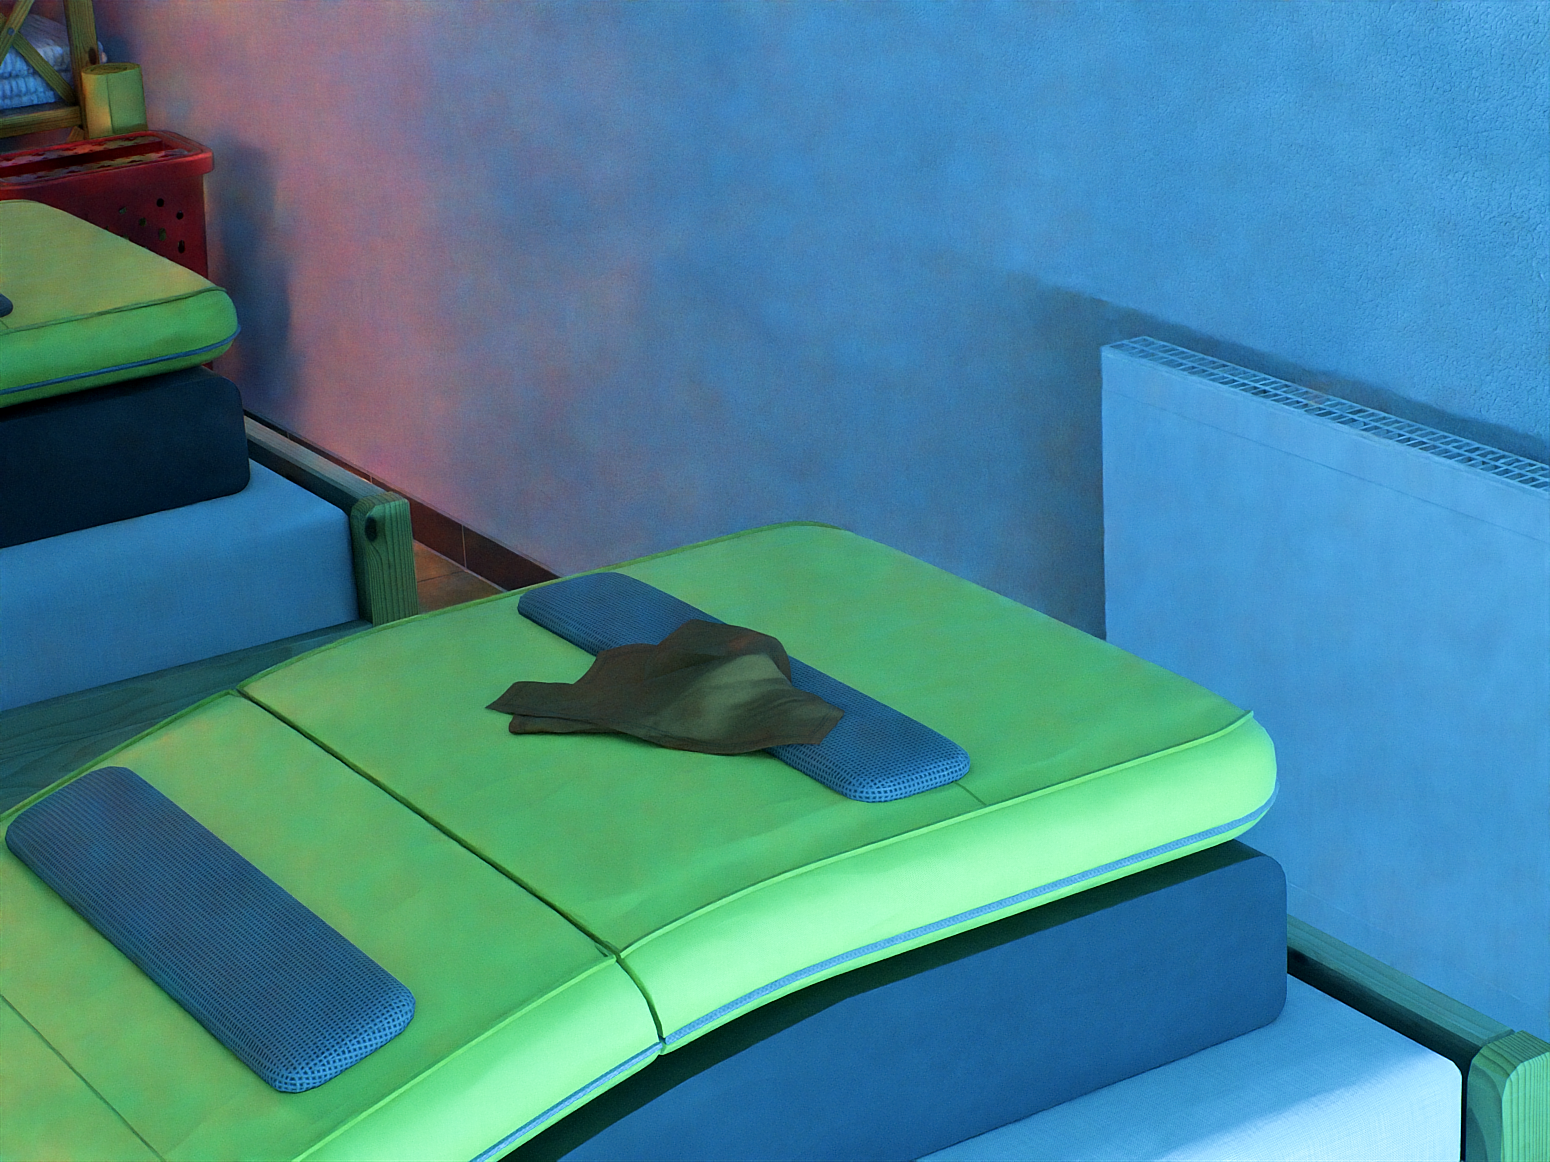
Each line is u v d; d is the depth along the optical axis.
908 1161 2.226
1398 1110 2.290
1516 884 3.130
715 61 4.201
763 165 4.160
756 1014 2.161
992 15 3.681
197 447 3.611
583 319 4.659
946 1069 2.222
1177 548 3.456
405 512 3.587
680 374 4.460
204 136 5.669
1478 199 3.103
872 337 4.038
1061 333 3.708
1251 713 2.350
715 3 4.169
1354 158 3.234
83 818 2.371
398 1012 2.054
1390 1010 2.408
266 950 2.146
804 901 2.121
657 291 4.462
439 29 4.831
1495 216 3.089
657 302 4.469
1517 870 3.124
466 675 2.472
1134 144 3.520
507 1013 2.050
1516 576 3.034
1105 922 2.266
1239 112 3.364
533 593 2.591
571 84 4.533
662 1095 2.098
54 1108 2.096
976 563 3.958
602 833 2.204
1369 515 3.187
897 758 2.244
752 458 4.349
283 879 2.250
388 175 5.088
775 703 2.325
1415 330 3.217
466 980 2.084
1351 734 3.285
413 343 5.150
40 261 3.726
